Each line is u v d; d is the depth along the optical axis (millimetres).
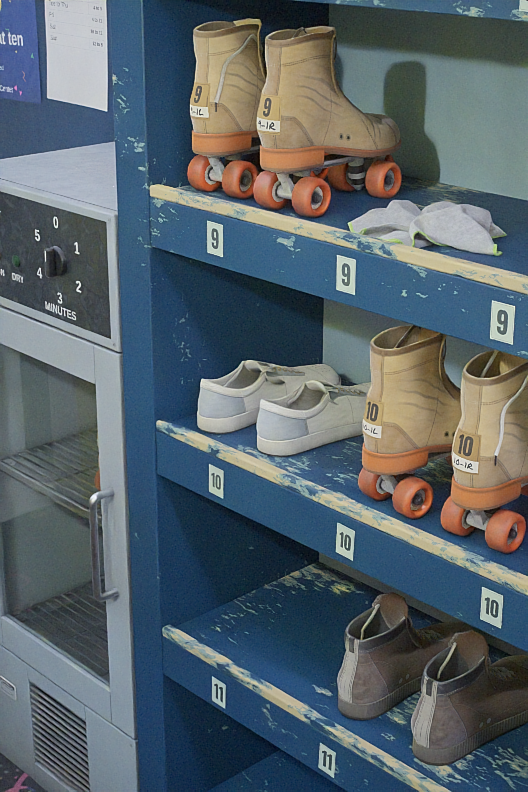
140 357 2169
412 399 1828
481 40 1999
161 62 2001
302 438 2083
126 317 2170
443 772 1966
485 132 2037
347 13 2182
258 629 2345
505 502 1761
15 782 2842
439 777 1955
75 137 2845
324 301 2391
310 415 2081
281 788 2545
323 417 2103
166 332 2153
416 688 2154
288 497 1985
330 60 1866
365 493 1927
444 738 1958
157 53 1991
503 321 1604
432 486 1979
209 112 1946
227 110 1953
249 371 2250
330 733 2051
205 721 2478
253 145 2048
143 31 1963
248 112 1988
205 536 2344
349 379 2394
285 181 1897
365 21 2158
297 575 2528
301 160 1865
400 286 1714
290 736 2130
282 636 2323
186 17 2010
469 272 1624
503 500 1757
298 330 2367
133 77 2004
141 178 2050
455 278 1643
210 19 2043
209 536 2351
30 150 2985
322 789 2542
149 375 2163
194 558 2340
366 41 2167
